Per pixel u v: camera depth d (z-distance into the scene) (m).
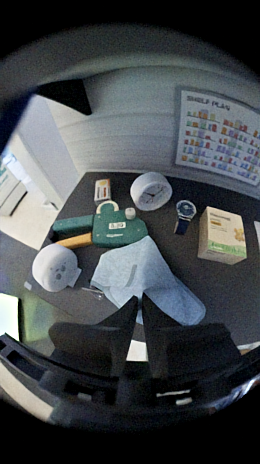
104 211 0.290
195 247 0.241
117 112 0.236
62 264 0.200
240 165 0.221
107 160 0.390
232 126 0.153
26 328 0.883
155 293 0.117
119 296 0.118
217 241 0.188
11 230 1.686
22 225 1.679
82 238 0.266
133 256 0.241
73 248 0.276
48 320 0.936
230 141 0.186
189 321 0.169
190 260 0.230
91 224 0.278
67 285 0.245
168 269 0.186
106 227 0.263
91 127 0.289
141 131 0.270
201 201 0.297
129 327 0.065
